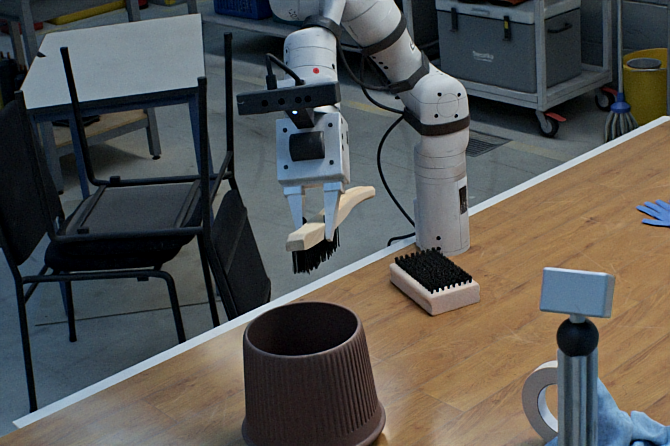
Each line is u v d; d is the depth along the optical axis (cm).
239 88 606.7
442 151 203.0
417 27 565.9
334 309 160.6
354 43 574.2
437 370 175.1
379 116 543.0
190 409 171.4
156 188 336.9
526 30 492.5
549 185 237.2
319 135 148.9
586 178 238.8
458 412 164.0
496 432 158.5
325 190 149.8
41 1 464.8
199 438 164.0
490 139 500.4
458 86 200.1
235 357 184.5
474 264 207.1
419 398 168.4
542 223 220.4
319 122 150.9
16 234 309.5
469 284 192.5
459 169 205.7
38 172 296.4
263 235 429.4
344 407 151.3
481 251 211.7
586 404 76.8
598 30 539.9
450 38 527.9
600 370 170.4
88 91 360.5
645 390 164.1
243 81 617.9
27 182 323.1
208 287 354.4
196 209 319.7
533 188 236.6
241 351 186.1
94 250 306.1
